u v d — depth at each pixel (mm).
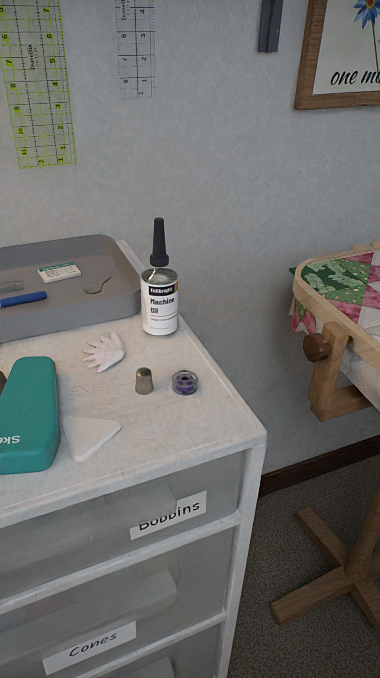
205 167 786
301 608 1120
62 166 699
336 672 1048
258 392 1151
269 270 958
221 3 664
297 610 1118
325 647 1087
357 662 1065
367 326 682
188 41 674
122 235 794
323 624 1125
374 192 954
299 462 1390
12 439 394
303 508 1346
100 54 641
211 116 744
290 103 783
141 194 768
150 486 665
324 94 780
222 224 857
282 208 889
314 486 1430
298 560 1247
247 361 1077
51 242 666
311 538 1297
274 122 790
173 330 553
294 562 1242
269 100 766
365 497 1405
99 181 731
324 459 1418
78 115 671
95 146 702
